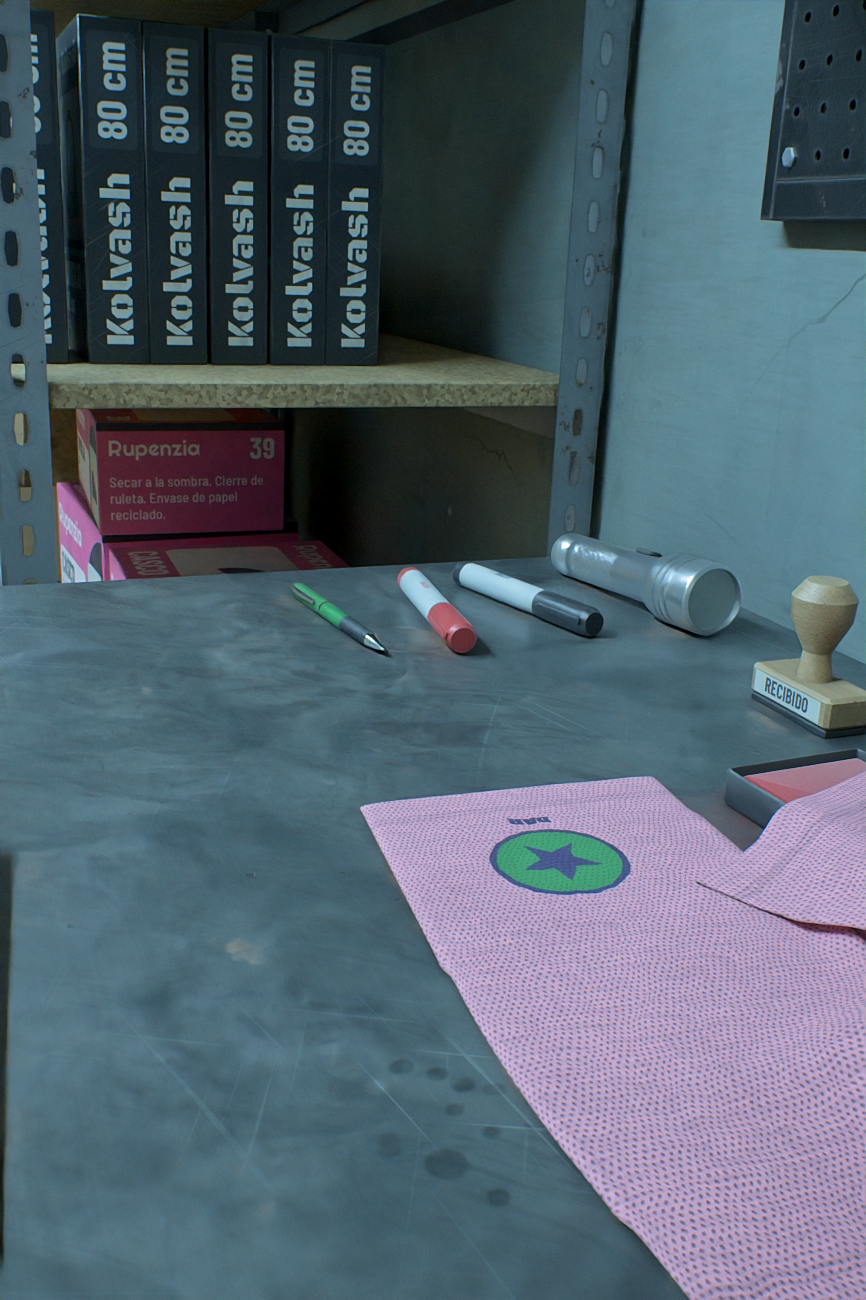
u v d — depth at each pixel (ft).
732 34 2.717
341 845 1.594
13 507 2.825
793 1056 1.180
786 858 1.536
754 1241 0.971
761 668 2.151
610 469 3.332
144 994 1.266
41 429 2.798
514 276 3.770
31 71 2.584
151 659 2.251
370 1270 0.939
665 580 2.525
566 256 3.467
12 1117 1.083
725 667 2.346
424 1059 1.184
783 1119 1.109
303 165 3.215
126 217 3.102
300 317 3.326
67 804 1.673
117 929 1.381
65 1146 1.052
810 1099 1.131
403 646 2.385
